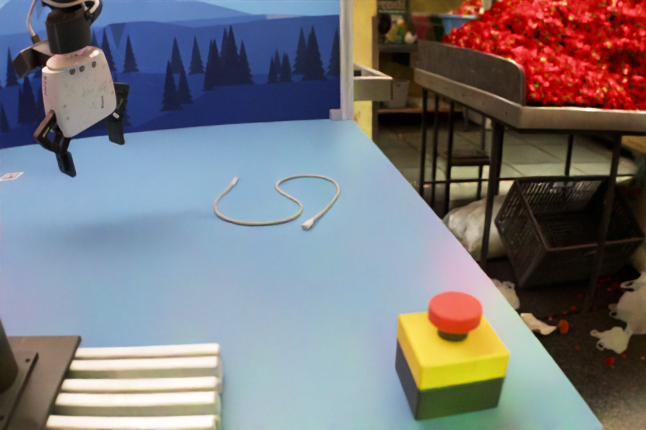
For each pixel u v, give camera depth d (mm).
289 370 428
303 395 398
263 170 953
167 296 540
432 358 352
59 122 614
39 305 517
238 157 1042
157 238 680
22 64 621
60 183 932
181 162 1023
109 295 541
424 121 2391
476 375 355
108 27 1201
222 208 778
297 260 616
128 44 1228
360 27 2510
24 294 538
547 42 1659
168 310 515
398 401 389
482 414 369
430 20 4830
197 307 520
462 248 637
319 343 463
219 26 1245
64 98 597
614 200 2082
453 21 2340
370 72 1701
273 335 475
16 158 1157
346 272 586
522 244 2000
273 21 1258
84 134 1306
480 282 557
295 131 1247
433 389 355
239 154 1063
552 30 1633
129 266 605
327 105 1366
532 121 1453
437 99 2666
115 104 685
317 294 543
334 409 383
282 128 1283
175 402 345
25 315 497
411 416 373
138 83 1274
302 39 1286
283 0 1238
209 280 573
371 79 1494
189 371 386
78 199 839
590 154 4078
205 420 329
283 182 885
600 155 4061
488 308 508
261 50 1285
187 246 656
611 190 1636
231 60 1285
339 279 572
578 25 1691
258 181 893
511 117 1485
